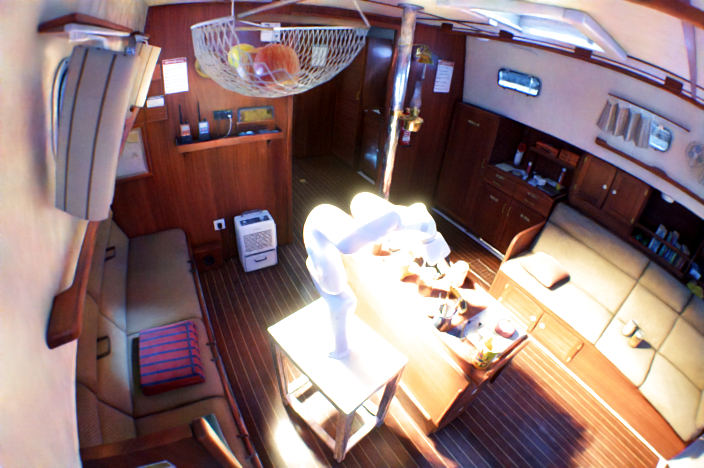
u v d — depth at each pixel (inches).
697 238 64.49
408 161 120.34
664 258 69.02
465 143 117.56
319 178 157.19
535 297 77.83
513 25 48.08
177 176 75.68
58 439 7.66
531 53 83.18
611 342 60.87
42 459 5.30
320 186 149.69
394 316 53.28
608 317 68.59
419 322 48.61
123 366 42.66
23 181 9.00
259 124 80.04
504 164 113.38
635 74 41.51
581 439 54.12
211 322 76.24
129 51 36.67
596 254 78.20
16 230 8.30
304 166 168.43
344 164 176.24
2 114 6.06
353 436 51.87
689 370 47.91
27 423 5.49
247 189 89.93
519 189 101.37
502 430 58.36
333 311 38.07
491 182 111.15
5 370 5.30
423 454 53.87
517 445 54.92
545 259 79.88
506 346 43.44
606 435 53.70
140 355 45.00
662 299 60.85
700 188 51.18
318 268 33.58
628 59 40.56
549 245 87.70
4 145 6.69
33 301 9.46
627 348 58.80
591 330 64.90
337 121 171.75
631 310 65.74
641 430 50.94
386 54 139.76
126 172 66.40
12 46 5.30
